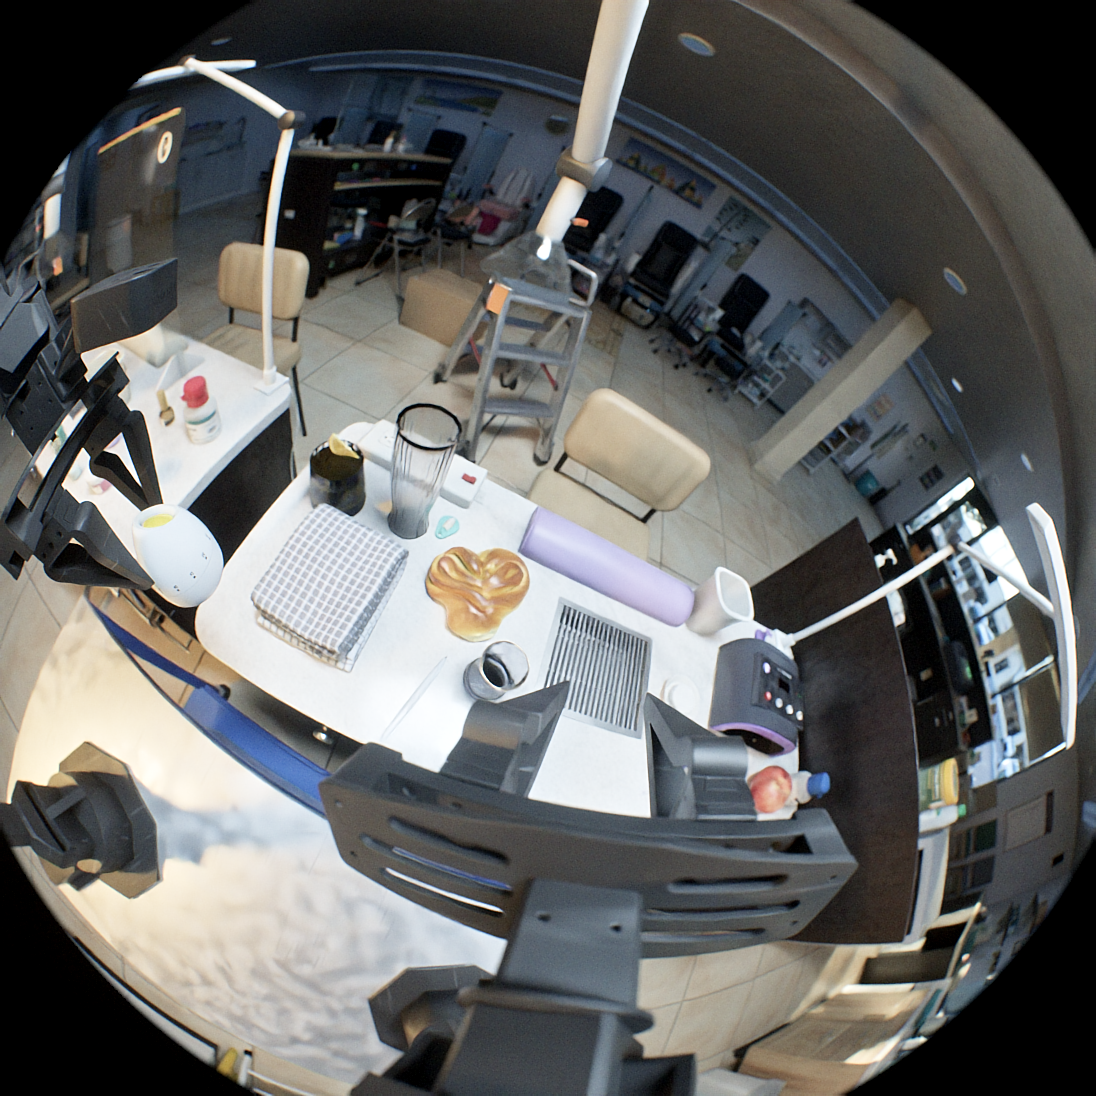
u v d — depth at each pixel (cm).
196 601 17.0
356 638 39.0
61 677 16.8
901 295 165.9
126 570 10.9
